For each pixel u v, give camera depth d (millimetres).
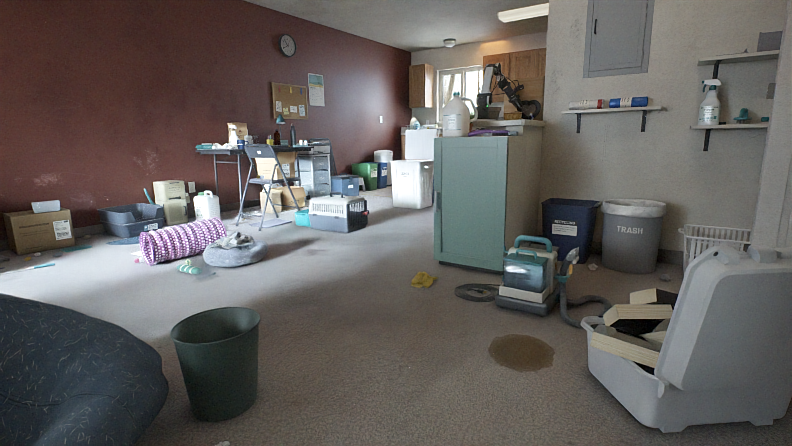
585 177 2798
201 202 4089
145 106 3978
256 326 1228
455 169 2404
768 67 2196
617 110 2512
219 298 2151
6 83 3139
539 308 1835
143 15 3889
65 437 867
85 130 3590
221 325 1359
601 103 2585
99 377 1022
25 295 2245
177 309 2020
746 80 2254
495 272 2451
